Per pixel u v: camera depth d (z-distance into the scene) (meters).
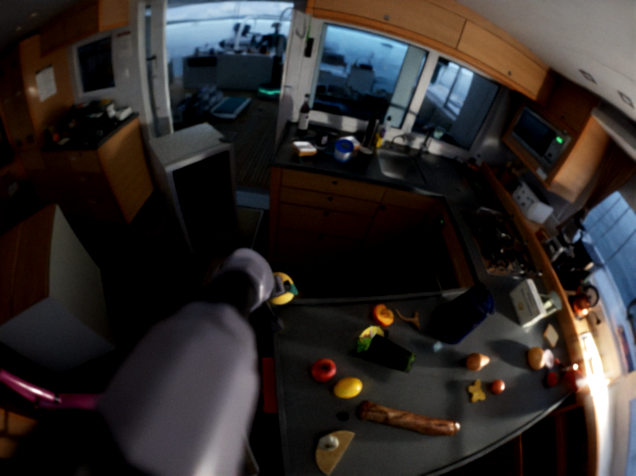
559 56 0.569
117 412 0.062
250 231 2.135
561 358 0.736
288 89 1.510
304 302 0.772
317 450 0.471
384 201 1.451
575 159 0.904
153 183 2.108
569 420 0.624
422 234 1.611
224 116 3.550
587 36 0.241
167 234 1.933
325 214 1.546
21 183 1.213
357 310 0.801
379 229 1.630
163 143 1.387
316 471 0.446
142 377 0.085
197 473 0.059
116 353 1.185
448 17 0.817
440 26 0.866
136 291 1.527
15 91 0.603
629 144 0.444
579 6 0.152
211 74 4.522
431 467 0.463
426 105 3.702
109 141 1.315
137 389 0.077
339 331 0.741
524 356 0.742
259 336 1.547
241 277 0.319
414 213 1.507
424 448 0.508
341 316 0.777
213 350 0.122
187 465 0.060
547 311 0.843
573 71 0.589
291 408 0.560
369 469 0.461
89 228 1.757
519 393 0.629
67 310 0.769
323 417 0.556
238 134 3.280
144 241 1.830
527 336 0.811
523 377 0.676
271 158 1.284
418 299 0.869
